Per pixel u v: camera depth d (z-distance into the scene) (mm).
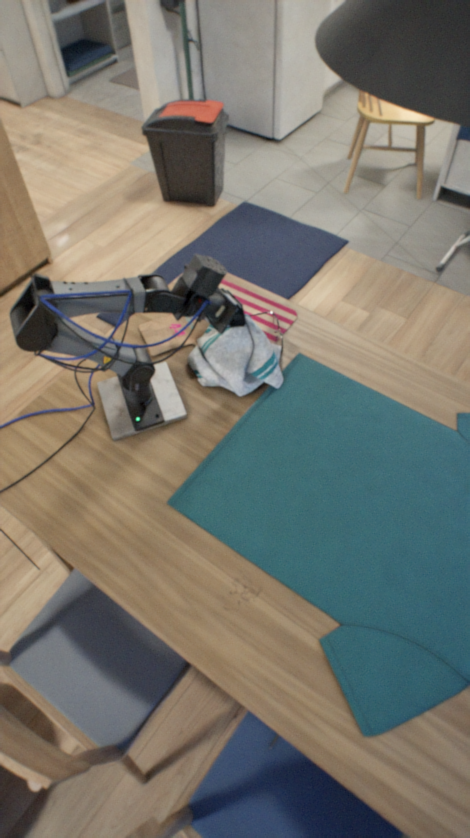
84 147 3566
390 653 933
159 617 990
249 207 3047
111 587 1027
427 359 2330
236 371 1260
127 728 1135
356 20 396
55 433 1248
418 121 2704
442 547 1045
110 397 1287
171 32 3101
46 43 3754
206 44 3272
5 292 2702
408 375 1313
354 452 1182
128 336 1428
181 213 3054
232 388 1287
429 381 1300
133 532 1093
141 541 1081
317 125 3629
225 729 1523
